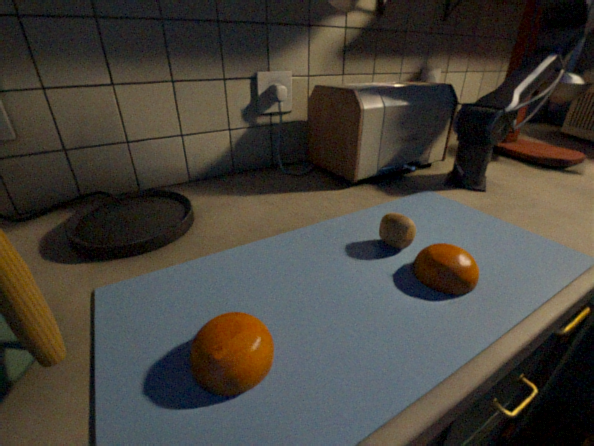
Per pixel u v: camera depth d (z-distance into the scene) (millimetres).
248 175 689
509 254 404
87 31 469
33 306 206
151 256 409
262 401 232
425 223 481
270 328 296
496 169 722
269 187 625
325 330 293
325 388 241
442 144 705
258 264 388
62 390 242
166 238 427
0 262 185
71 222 446
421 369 255
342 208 537
